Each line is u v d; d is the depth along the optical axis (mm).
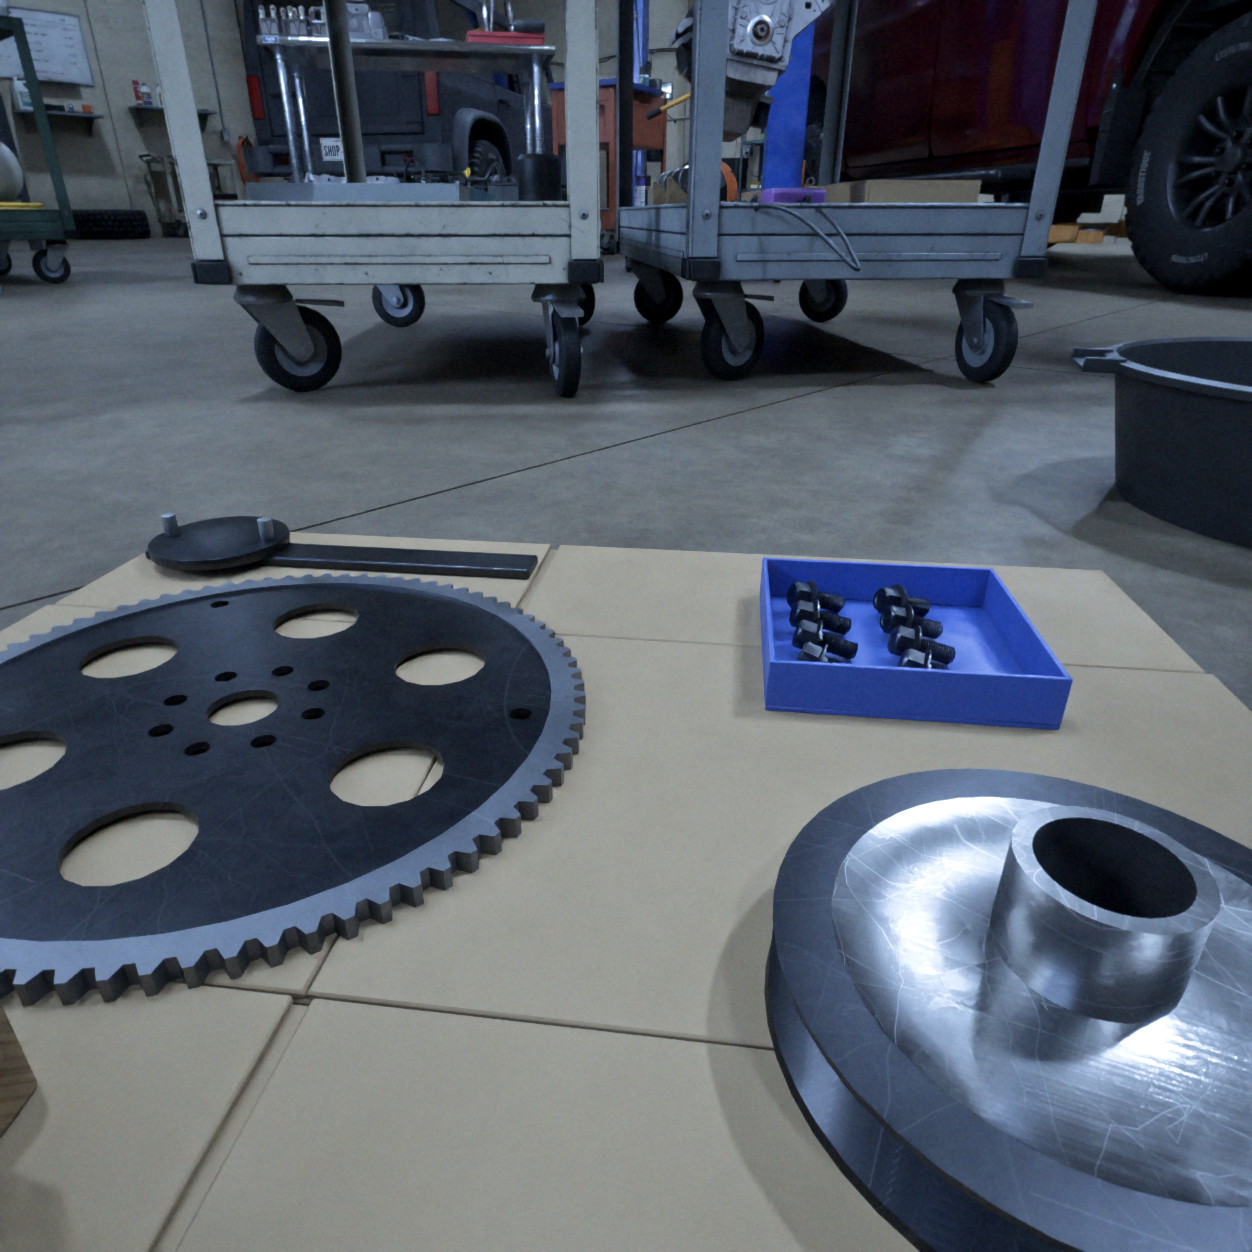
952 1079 224
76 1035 272
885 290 3072
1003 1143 206
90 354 1645
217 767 390
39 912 309
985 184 4769
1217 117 2786
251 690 454
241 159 10275
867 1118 220
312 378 1295
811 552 685
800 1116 248
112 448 986
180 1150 239
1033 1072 228
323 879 324
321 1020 277
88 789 375
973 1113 213
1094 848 269
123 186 9586
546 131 8608
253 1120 246
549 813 373
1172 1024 237
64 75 8900
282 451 974
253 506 791
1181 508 734
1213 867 295
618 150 2000
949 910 278
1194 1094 222
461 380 1393
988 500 811
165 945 293
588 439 1028
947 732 432
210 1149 243
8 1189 229
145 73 9421
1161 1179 201
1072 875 275
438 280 1173
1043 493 831
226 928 300
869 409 1190
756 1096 253
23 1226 221
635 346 1756
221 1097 253
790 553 683
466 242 1154
